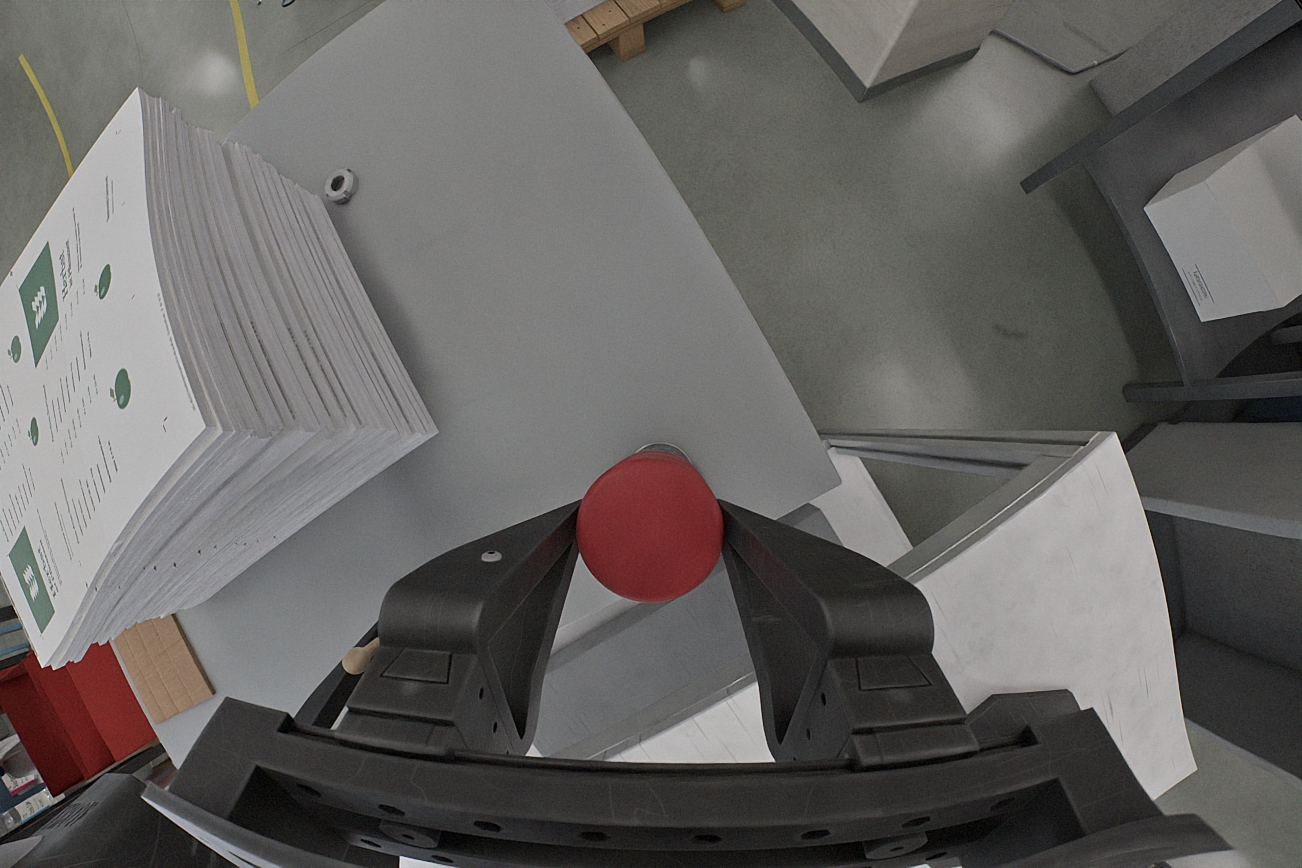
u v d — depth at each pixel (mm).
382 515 287
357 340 245
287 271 203
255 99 1142
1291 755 547
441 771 53
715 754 334
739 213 1025
